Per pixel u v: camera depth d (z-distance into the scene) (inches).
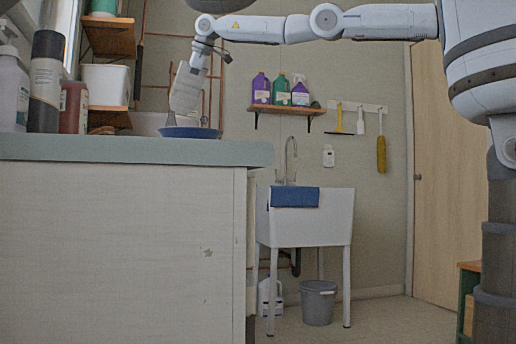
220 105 105.05
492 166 26.21
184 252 21.12
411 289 117.60
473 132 95.43
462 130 99.33
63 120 30.21
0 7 23.31
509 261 24.33
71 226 19.50
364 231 117.75
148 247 20.59
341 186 116.16
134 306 20.22
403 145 123.02
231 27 43.63
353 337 84.55
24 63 32.51
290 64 113.30
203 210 21.51
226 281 21.69
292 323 95.07
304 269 111.85
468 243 95.96
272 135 110.84
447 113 105.05
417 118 118.28
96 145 19.86
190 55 105.24
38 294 18.82
